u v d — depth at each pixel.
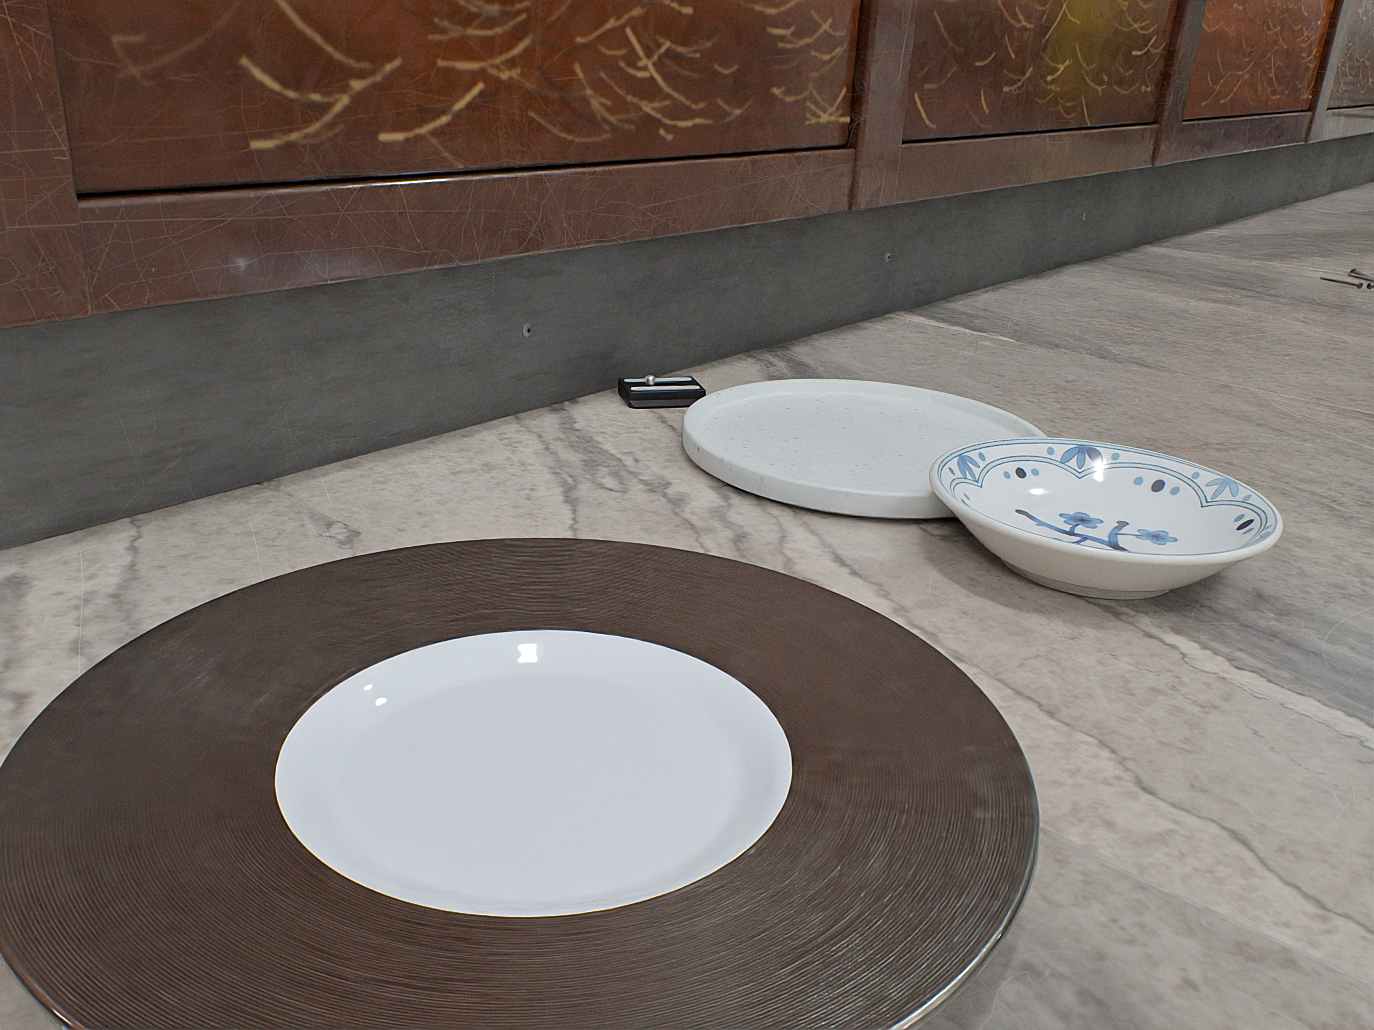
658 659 0.427
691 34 0.715
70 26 0.454
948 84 0.962
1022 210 1.196
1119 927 0.334
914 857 0.323
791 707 0.396
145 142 0.486
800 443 0.678
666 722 0.401
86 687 0.374
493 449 0.668
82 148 0.469
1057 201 1.255
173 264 0.502
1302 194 1.995
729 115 0.762
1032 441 0.619
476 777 0.366
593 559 0.485
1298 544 0.603
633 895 0.311
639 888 0.321
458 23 0.586
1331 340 1.039
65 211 0.460
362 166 0.566
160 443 0.556
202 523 0.553
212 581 0.499
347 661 0.408
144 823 0.320
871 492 0.589
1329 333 1.065
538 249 0.658
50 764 0.338
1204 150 1.460
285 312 0.587
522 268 0.699
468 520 0.573
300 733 0.369
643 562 0.484
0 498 0.508
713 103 0.747
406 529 0.559
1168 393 0.854
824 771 0.363
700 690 0.414
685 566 0.482
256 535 0.543
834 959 0.285
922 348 0.939
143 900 0.293
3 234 0.446
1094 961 0.321
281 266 0.540
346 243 0.563
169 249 0.499
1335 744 0.430
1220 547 0.542
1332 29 1.736
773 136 0.804
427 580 0.461
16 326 0.459
